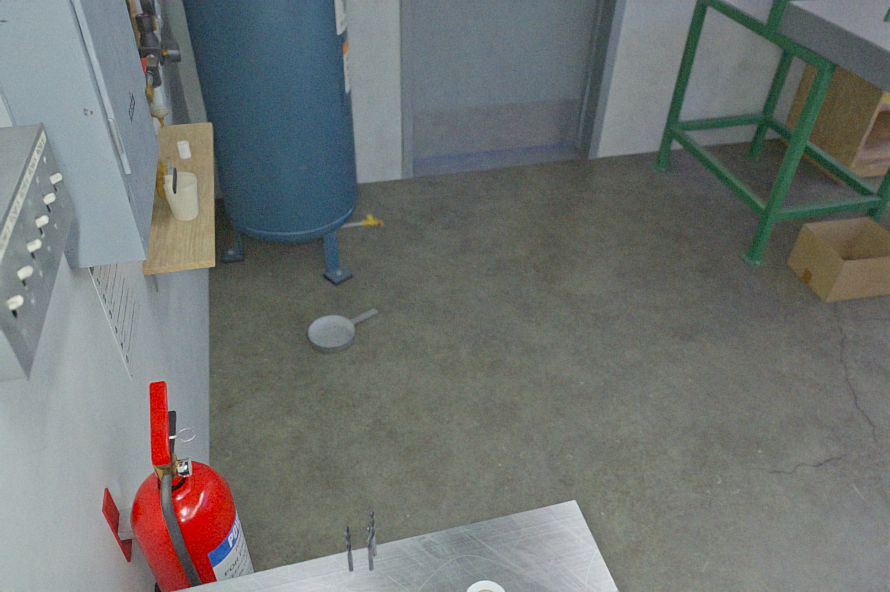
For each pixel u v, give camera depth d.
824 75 2.367
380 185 3.262
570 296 2.667
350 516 1.894
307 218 2.481
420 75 3.179
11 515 0.695
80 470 0.916
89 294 1.075
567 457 2.073
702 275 2.800
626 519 1.916
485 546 0.857
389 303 2.598
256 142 2.268
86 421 0.970
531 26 3.173
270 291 2.629
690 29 3.053
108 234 0.980
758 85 3.536
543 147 3.605
